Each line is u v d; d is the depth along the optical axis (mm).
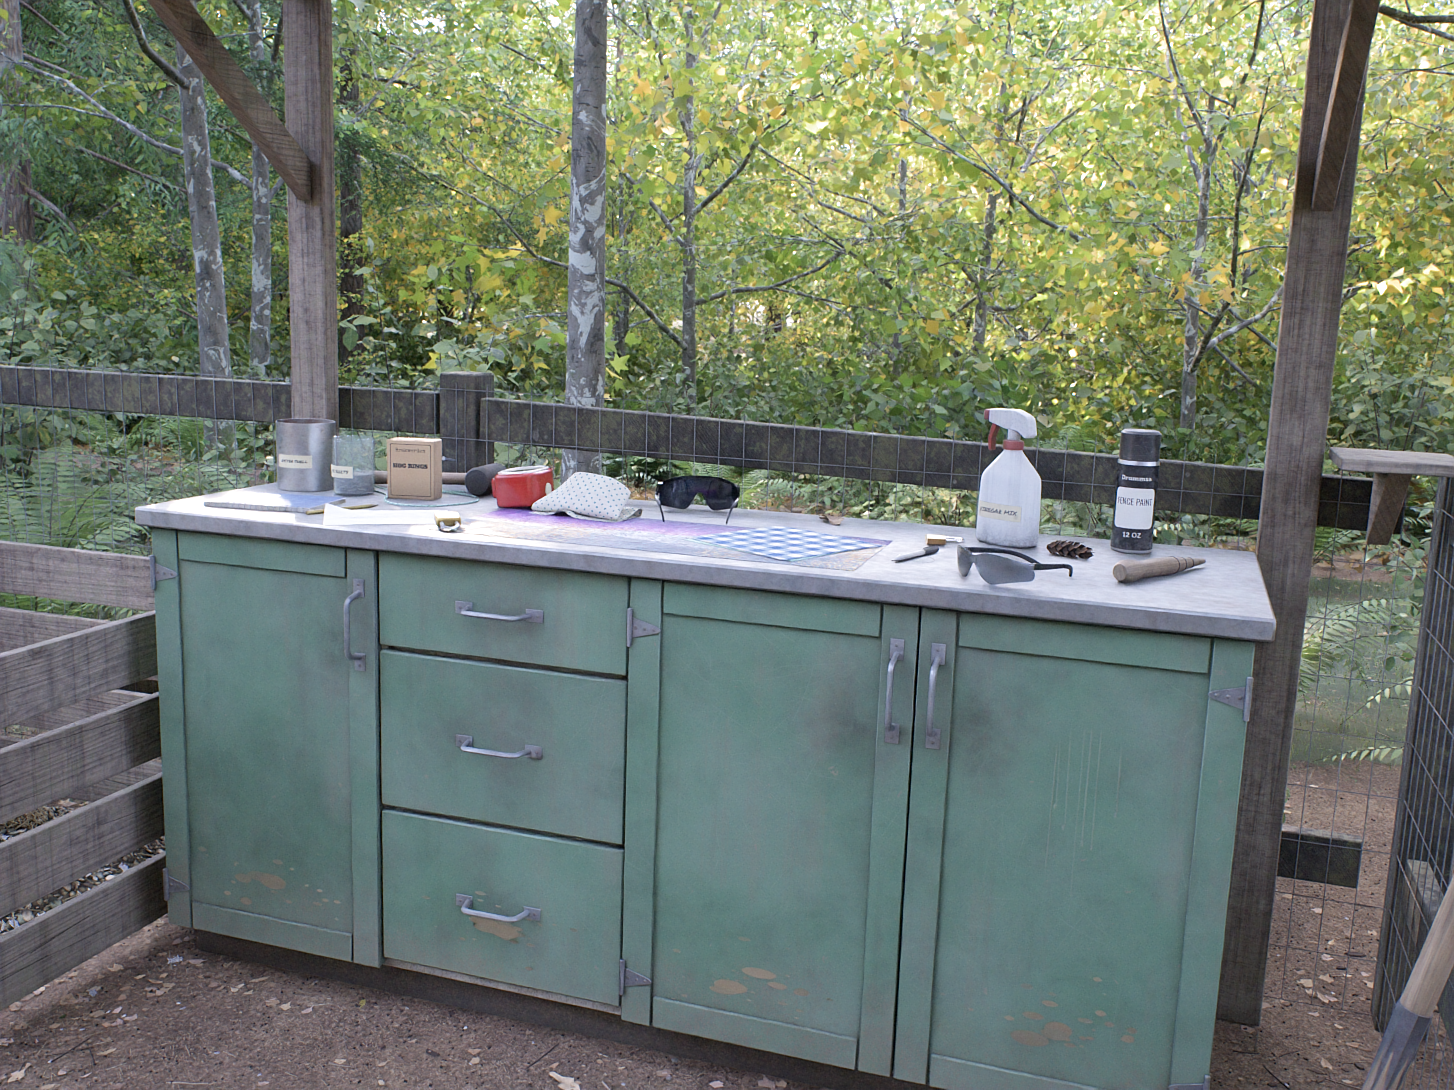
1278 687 2290
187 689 2357
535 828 2174
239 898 2394
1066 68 8926
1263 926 2361
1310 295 2178
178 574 2321
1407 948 2352
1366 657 5089
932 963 1985
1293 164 6809
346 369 13148
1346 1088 2209
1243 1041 2339
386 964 2335
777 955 2071
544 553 2066
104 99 11649
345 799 2286
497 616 2089
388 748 2241
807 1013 2071
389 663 2214
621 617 2065
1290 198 10456
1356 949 2703
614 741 2103
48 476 5287
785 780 2021
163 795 2404
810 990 2063
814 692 1984
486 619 2142
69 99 11297
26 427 5917
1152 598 1847
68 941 2358
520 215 13093
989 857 1938
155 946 2542
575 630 2094
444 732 2201
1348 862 2362
